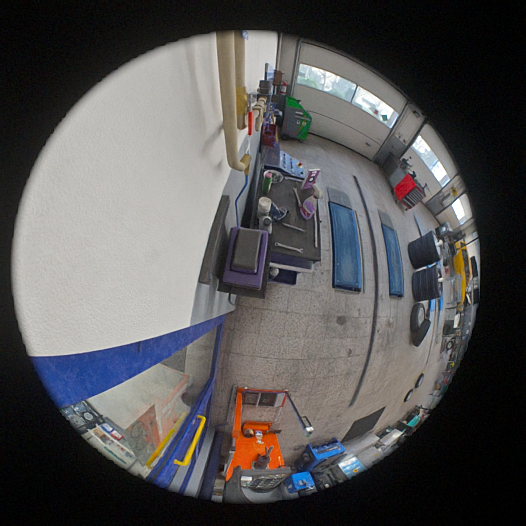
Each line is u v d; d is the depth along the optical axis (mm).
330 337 1635
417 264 1713
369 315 1684
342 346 1590
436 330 1348
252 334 1669
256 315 1728
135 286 122
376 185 2441
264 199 723
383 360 1446
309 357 1576
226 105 117
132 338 114
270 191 995
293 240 896
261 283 472
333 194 2208
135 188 94
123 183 78
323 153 2604
